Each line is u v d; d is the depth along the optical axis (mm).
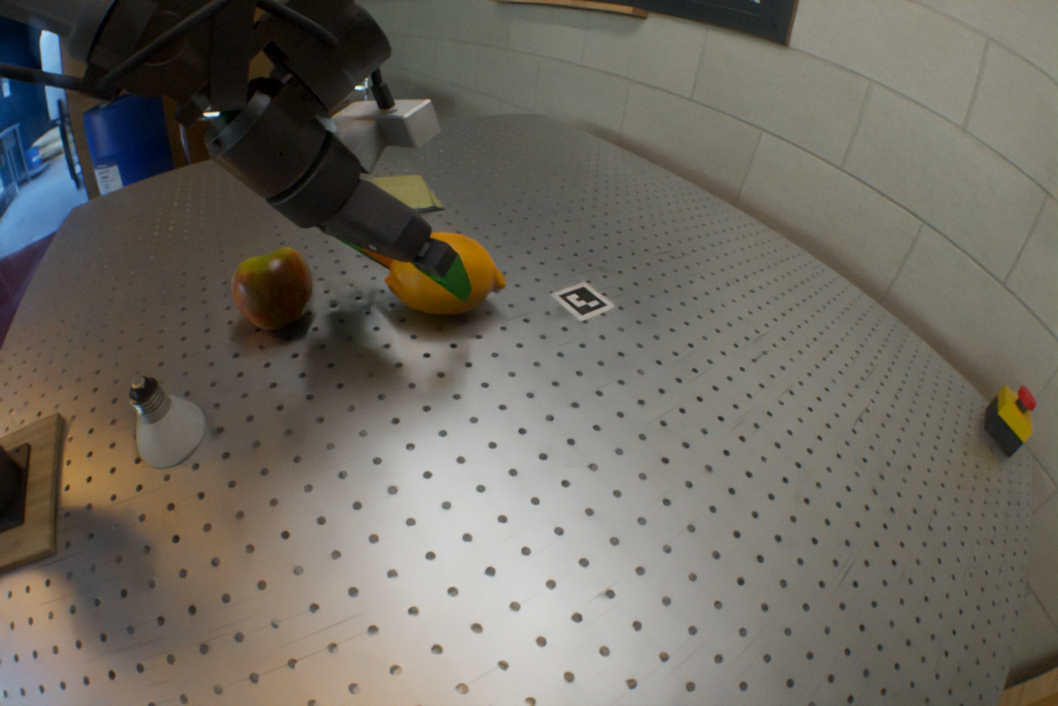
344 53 188
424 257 282
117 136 1634
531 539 251
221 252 448
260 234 479
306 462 269
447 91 1794
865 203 656
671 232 597
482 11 1390
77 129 1763
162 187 588
